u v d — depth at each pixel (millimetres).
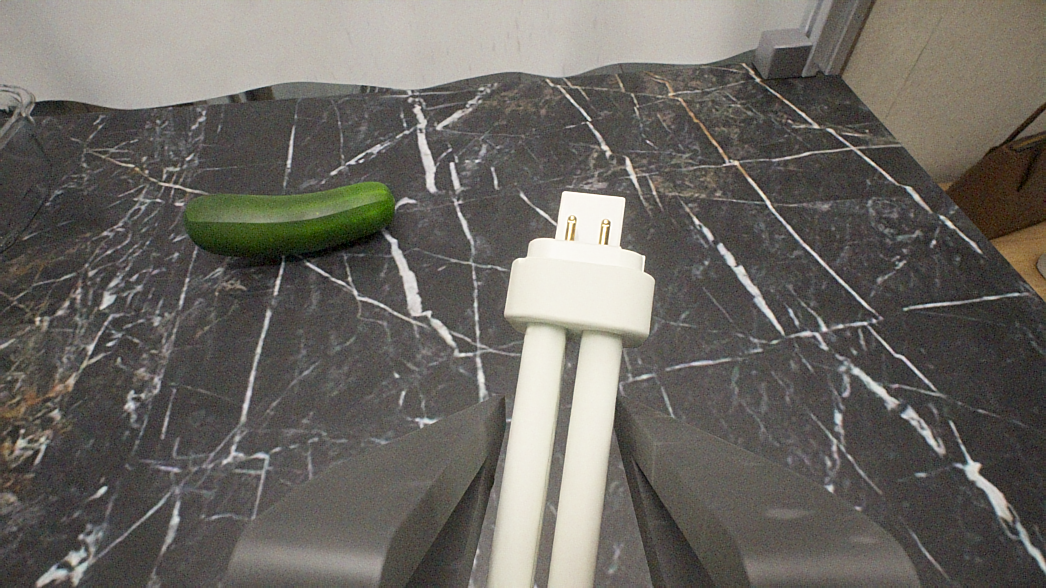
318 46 571
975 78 893
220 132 547
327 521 72
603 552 294
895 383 354
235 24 547
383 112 563
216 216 392
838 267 417
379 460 94
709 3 562
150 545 302
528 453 122
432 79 587
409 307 402
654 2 567
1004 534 296
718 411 344
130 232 458
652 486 107
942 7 795
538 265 125
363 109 568
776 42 563
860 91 887
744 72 597
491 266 426
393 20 536
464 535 110
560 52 579
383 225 436
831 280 410
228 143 535
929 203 460
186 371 372
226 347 383
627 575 287
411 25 540
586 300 122
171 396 360
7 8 516
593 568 118
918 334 378
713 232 444
